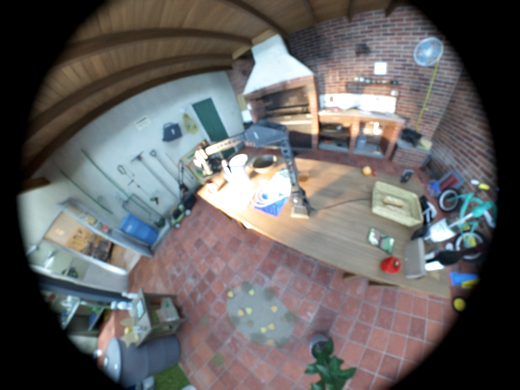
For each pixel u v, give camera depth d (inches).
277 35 37.70
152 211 75.30
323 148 90.07
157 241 68.62
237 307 31.84
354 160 68.41
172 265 53.28
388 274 9.39
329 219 22.50
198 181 108.65
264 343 19.07
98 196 36.13
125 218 49.94
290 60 48.27
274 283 36.55
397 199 15.50
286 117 83.19
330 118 66.66
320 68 53.74
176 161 86.86
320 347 11.87
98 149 31.95
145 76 32.38
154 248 66.19
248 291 36.41
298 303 28.02
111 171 42.88
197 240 63.73
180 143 85.43
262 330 23.09
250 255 48.77
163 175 79.55
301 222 24.68
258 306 30.84
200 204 89.99
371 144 70.10
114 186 46.19
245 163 53.43
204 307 33.00
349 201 23.06
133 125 48.56
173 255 59.03
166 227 76.94
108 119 32.13
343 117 59.86
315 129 76.98
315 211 25.30
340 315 19.26
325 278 31.32
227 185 45.08
